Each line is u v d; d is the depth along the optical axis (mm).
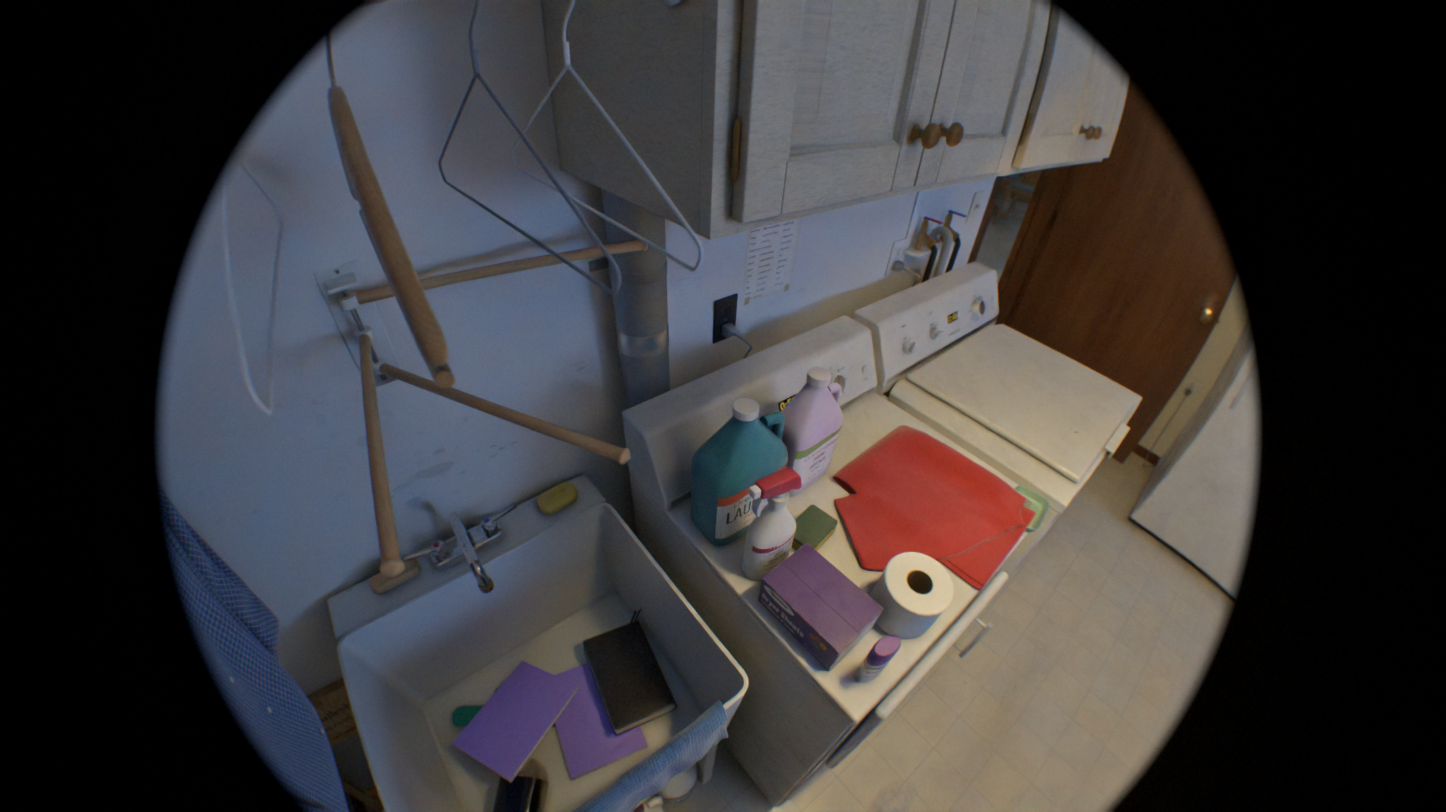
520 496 1053
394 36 487
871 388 1258
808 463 952
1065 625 1730
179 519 516
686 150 472
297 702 625
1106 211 2020
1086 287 2238
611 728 992
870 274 1440
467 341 783
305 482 724
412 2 473
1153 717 1425
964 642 1691
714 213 487
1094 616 1754
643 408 949
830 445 976
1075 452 1100
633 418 926
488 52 566
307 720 623
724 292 1097
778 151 465
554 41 579
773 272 1162
